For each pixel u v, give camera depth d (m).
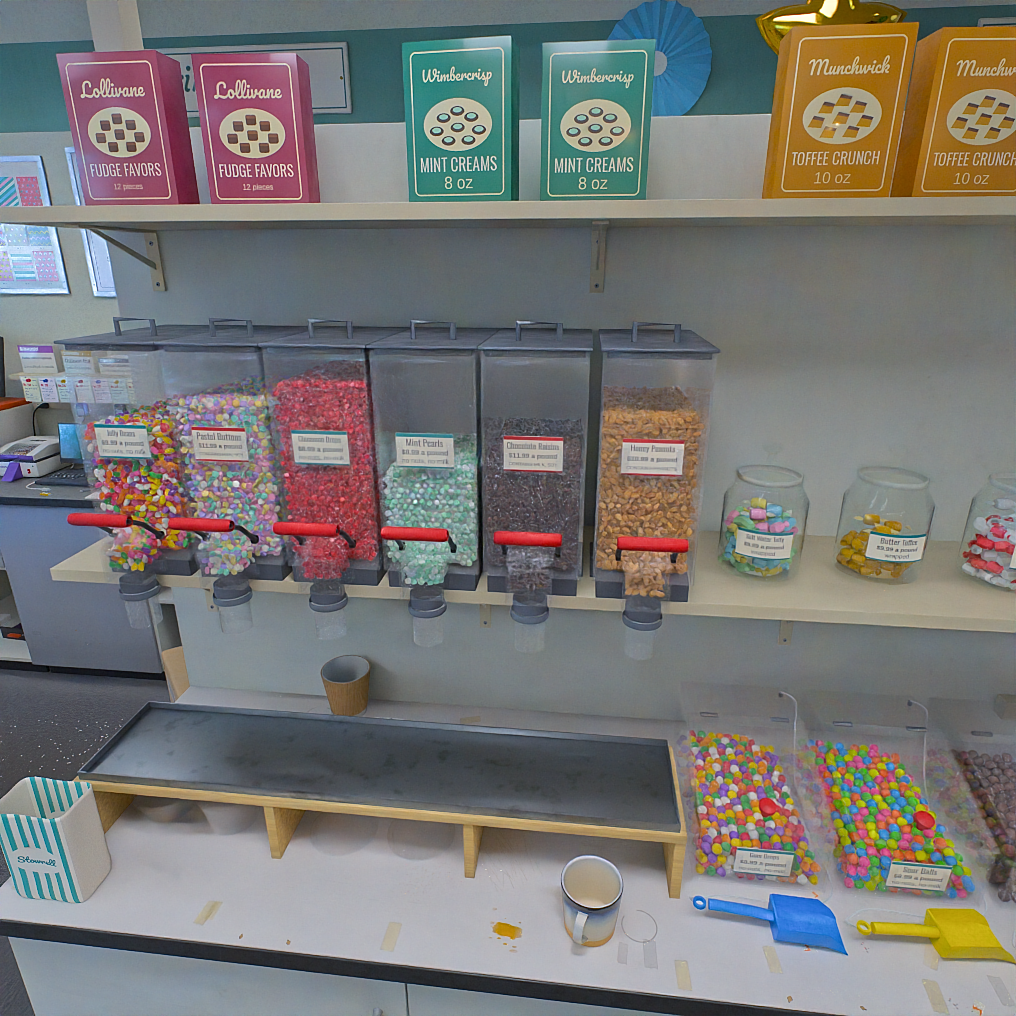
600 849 1.126
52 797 1.058
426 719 1.447
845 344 1.149
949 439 1.182
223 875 1.079
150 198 1.003
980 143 0.887
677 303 1.158
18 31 2.718
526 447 0.956
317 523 0.949
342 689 1.391
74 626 2.916
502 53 0.884
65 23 2.688
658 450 0.938
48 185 2.911
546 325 1.195
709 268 1.133
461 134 0.926
